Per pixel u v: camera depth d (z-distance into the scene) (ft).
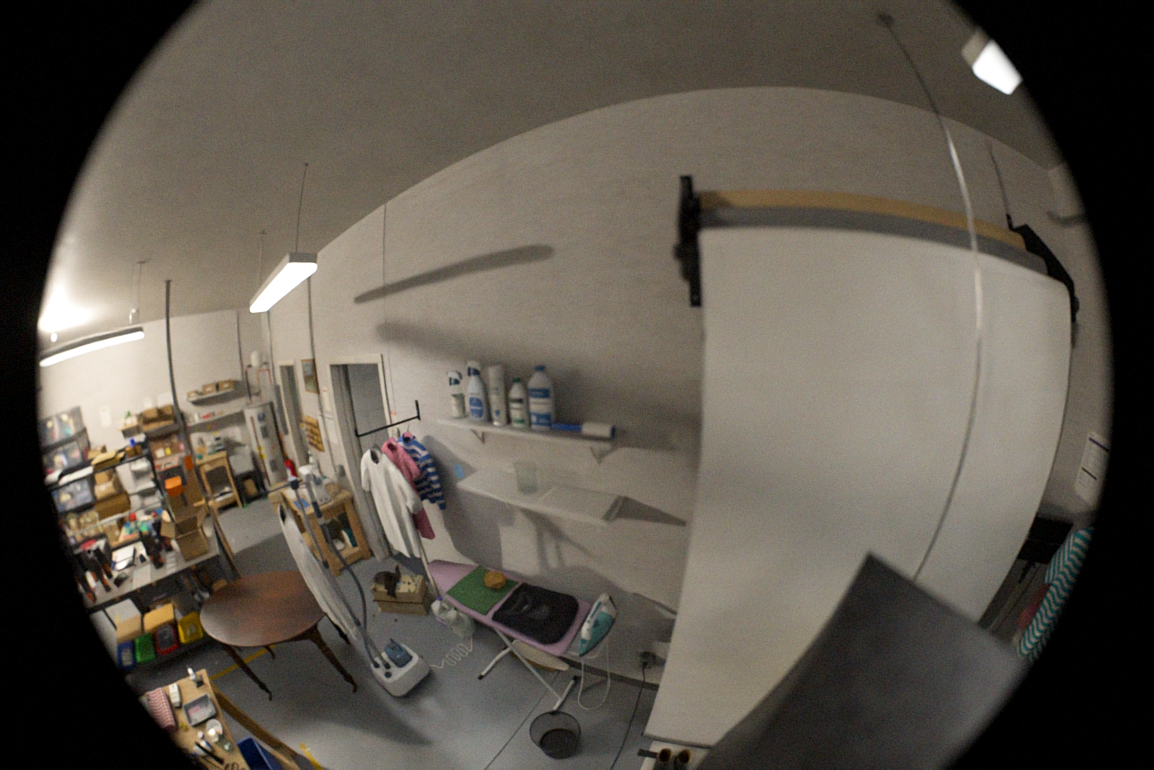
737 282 2.002
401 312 5.343
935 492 1.405
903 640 0.633
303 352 8.374
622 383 3.736
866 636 0.813
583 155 3.387
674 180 3.014
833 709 0.589
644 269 3.377
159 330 6.145
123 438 3.896
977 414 1.151
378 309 5.699
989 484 1.051
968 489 1.201
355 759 1.963
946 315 1.247
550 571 4.861
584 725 3.765
